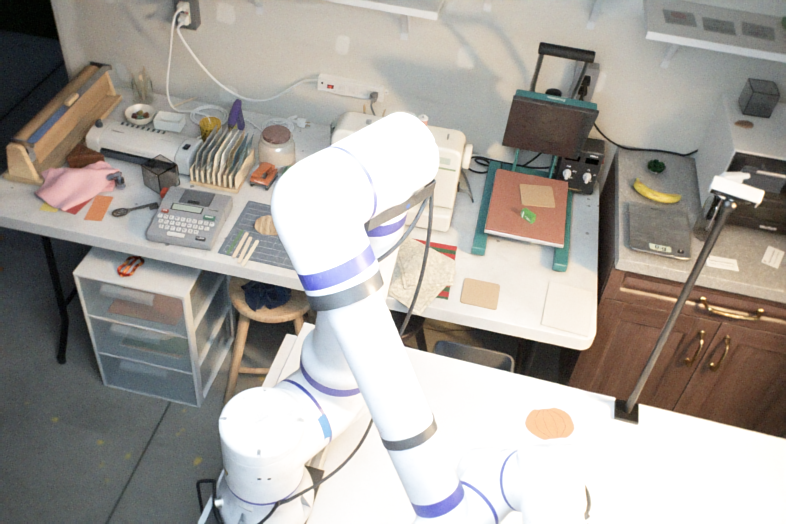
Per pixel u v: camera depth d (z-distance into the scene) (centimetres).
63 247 322.7
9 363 277.7
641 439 187.5
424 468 116.0
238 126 263.2
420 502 118.4
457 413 188.7
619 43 233.3
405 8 216.9
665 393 249.8
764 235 226.2
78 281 238.0
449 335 304.4
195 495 246.3
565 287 221.8
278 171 249.4
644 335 235.0
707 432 190.7
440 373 197.4
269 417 144.3
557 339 210.3
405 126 113.8
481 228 232.1
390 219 116.3
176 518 240.1
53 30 449.4
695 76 235.1
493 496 124.2
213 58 267.2
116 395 271.4
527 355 231.7
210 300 257.1
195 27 255.5
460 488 120.4
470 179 256.2
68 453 253.4
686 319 227.0
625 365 245.3
